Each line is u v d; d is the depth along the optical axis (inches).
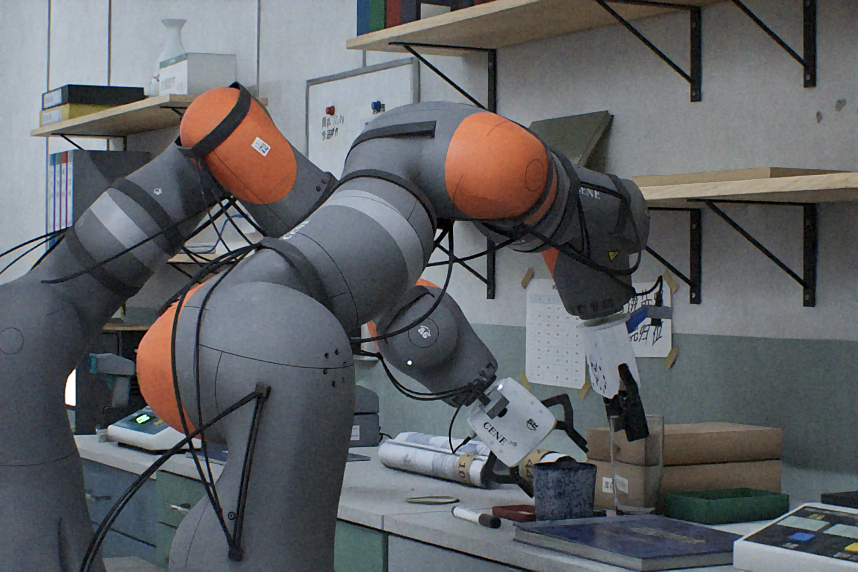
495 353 144.08
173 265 184.64
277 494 71.08
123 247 101.84
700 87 120.43
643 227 96.95
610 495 106.24
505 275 142.71
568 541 88.95
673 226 123.20
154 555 144.05
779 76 113.20
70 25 242.82
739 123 116.80
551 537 90.37
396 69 157.86
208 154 100.51
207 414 72.15
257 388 70.34
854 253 107.19
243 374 70.75
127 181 102.93
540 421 104.60
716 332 119.05
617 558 85.09
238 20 190.58
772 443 108.07
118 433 160.70
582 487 97.15
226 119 99.77
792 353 112.25
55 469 101.89
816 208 110.20
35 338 100.18
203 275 76.36
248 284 73.45
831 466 109.01
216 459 131.48
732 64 117.39
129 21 221.37
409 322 101.22
